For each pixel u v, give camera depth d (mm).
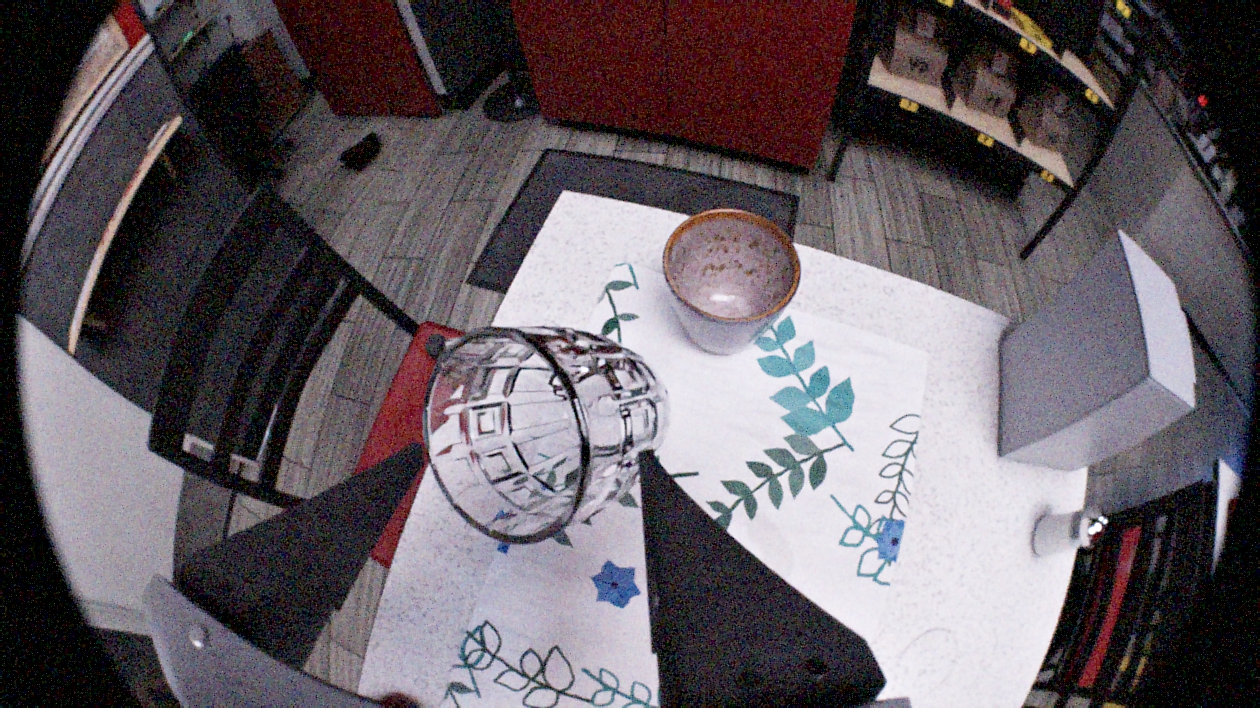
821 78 960
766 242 287
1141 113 676
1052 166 844
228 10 1175
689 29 972
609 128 1503
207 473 341
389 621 260
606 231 389
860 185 1345
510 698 234
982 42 744
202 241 748
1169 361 101
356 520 106
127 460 521
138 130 358
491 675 242
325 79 1587
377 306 615
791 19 839
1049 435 208
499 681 240
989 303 1127
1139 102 658
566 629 257
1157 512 199
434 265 1333
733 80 1079
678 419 314
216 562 60
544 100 1374
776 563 266
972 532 253
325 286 1296
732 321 247
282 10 1109
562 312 359
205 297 344
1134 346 124
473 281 1288
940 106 936
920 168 1374
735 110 1173
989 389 298
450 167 1528
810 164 1243
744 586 84
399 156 1607
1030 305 1108
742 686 56
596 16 1011
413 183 1517
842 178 1361
